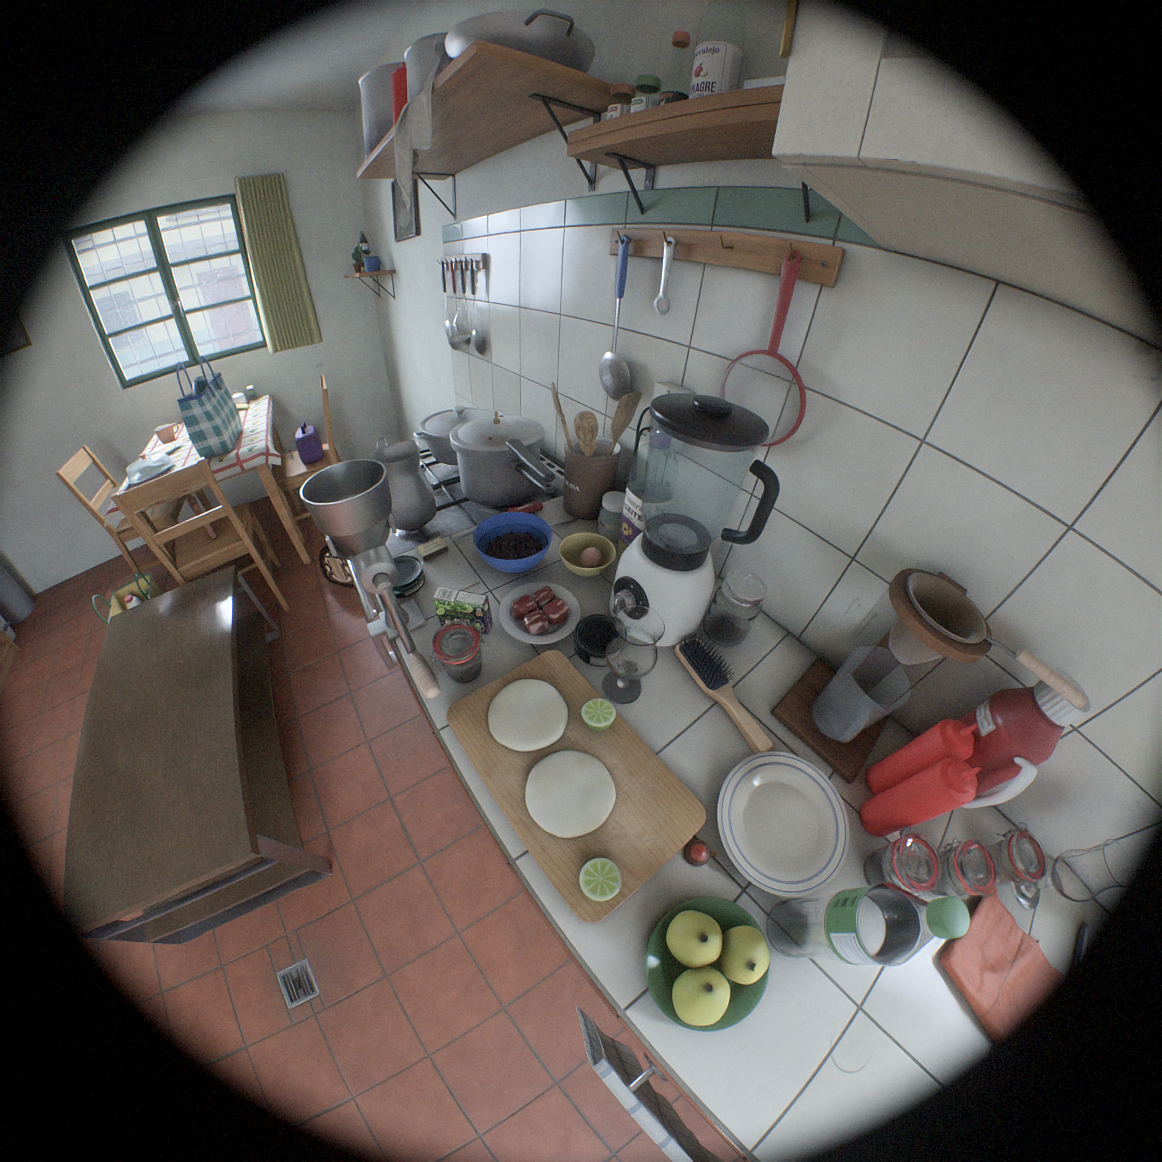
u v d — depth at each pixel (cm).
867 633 53.0
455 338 120.5
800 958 29.7
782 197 36.4
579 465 77.6
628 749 47.3
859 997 25.7
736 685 57.3
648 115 33.2
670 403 43.0
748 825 41.1
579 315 76.4
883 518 45.3
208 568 132.9
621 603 56.2
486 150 68.7
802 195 34.5
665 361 64.6
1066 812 30.7
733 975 26.4
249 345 182.4
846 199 20.2
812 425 48.7
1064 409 23.7
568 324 80.5
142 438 163.5
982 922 28.3
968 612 34.5
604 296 68.6
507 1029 68.8
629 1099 21.3
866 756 46.8
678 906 33.4
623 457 84.9
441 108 44.2
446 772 123.4
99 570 170.6
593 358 79.1
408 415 237.5
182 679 89.6
